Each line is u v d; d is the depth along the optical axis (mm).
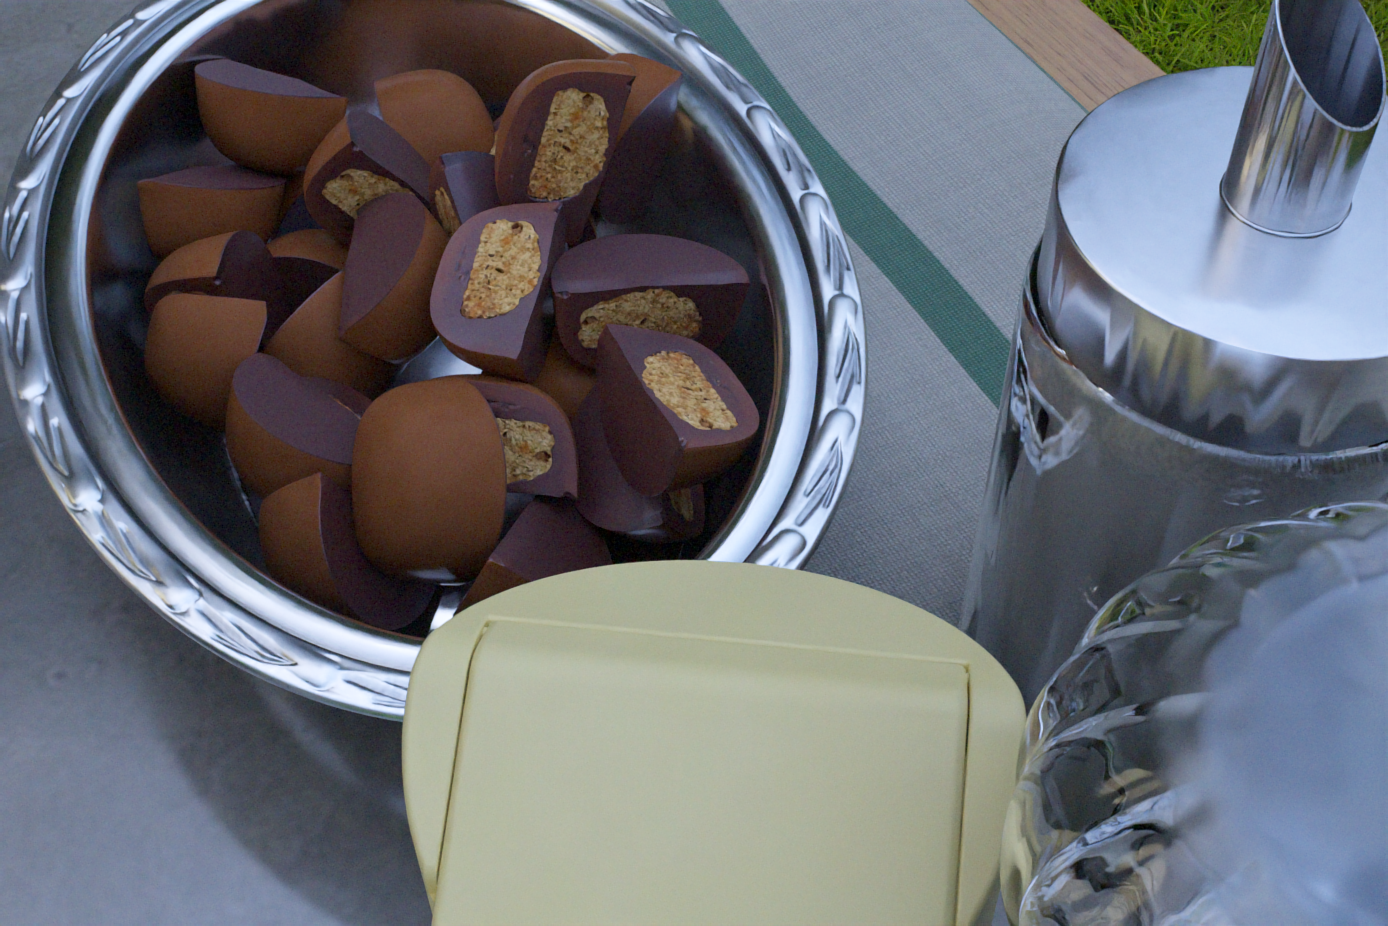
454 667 238
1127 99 294
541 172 391
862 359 365
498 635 243
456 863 230
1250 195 269
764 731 233
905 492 411
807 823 229
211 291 398
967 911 225
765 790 231
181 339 381
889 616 257
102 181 410
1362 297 262
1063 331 283
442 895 229
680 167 432
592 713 235
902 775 230
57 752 362
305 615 324
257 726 366
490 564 348
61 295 381
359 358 405
